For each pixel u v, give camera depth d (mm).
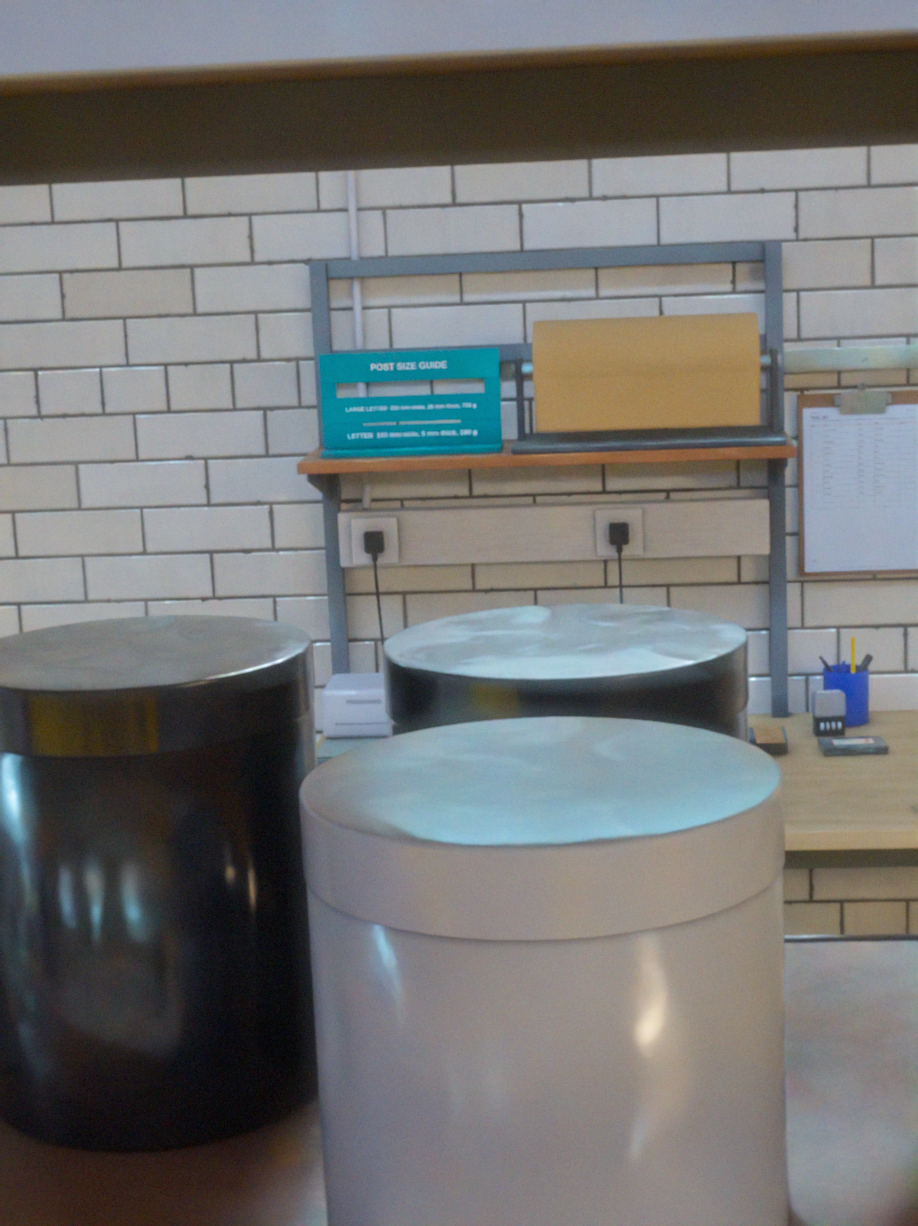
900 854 3087
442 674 526
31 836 537
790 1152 533
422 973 388
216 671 539
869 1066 584
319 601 3816
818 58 631
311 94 645
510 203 3648
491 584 3784
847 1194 509
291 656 554
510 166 3636
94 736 526
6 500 3825
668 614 588
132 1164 543
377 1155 404
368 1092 403
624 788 413
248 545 3806
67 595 3851
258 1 214
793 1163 527
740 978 399
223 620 609
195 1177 534
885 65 630
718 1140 400
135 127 652
